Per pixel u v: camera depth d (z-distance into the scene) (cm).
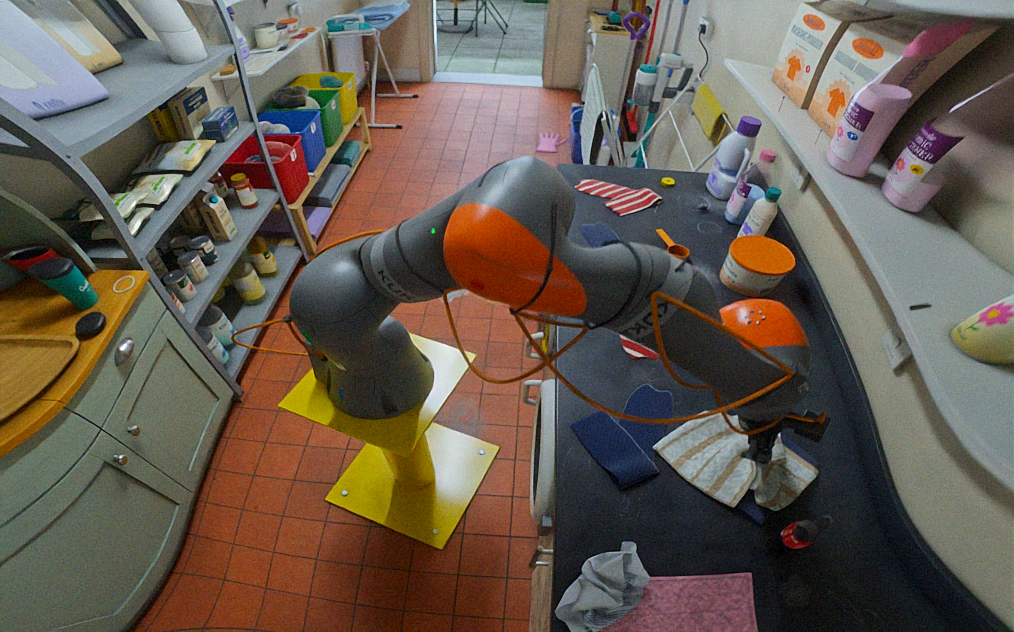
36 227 112.3
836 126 89.5
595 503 85.1
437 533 161.3
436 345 126.7
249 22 213.5
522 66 447.1
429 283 68.6
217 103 206.4
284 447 181.3
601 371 104.7
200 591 141.0
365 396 106.4
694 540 80.8
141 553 128.3
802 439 94.7
